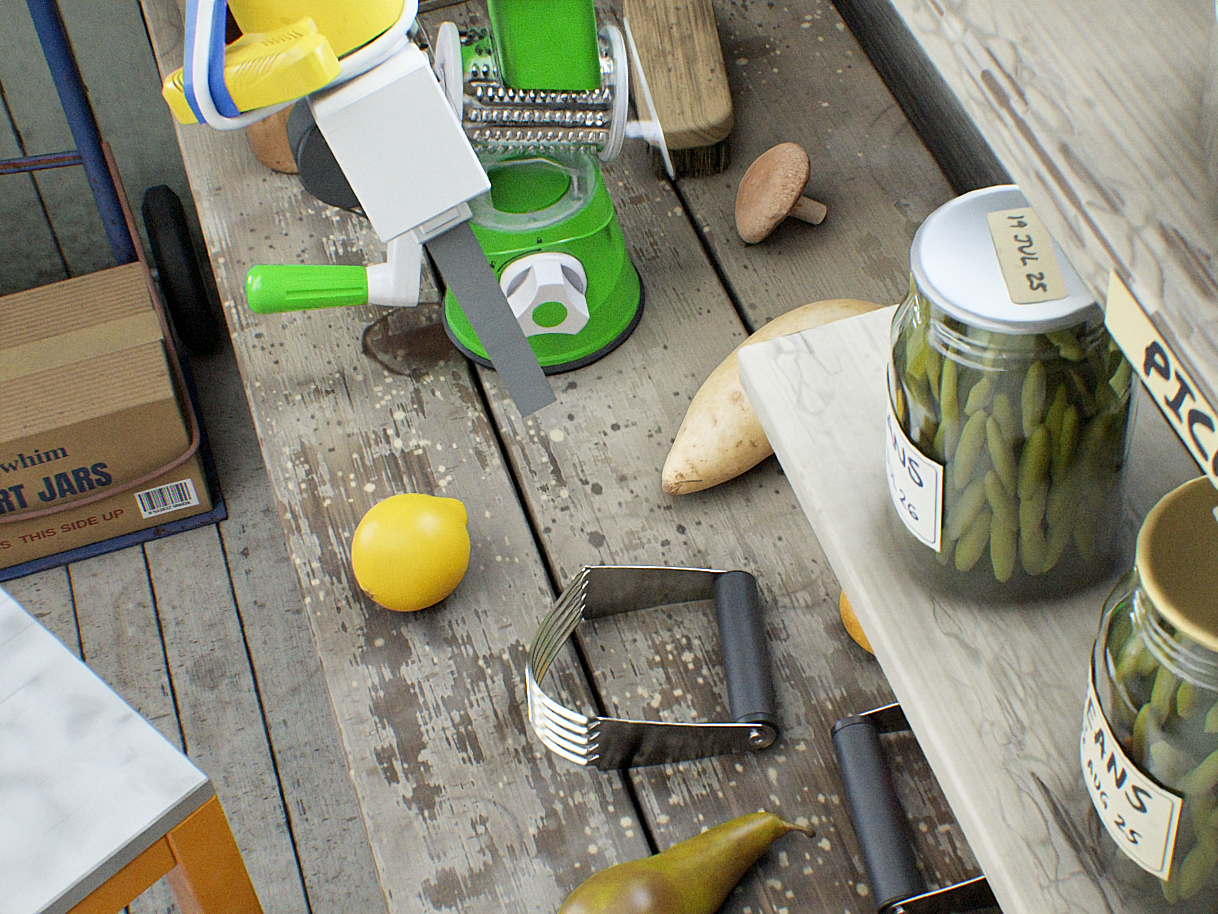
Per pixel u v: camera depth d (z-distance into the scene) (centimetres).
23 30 246.0
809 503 78.9
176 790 109.1
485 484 125.0
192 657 231.4
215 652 231.6
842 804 108.4
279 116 141.6
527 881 106.9
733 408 120.4
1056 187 46.9
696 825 108.3
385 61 95.1
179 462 235.8
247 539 242.0
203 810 110.5
